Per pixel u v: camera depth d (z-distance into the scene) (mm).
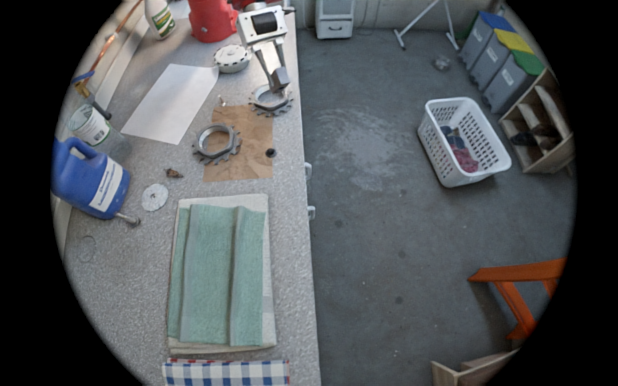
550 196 1506
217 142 582
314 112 1792
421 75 2005
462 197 1498
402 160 1615
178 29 815
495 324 1157
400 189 1519
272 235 484
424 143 1648
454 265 1310
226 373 361
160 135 592
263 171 548
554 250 1329
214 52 743
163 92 661
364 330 1167
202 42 771
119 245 466
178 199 516
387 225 1414
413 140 1690
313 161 1603
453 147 1572
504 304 1203
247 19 433
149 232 481
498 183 1547
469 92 1934
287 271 454
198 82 677
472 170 1505
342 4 1864
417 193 1508
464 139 1672
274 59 724
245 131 598
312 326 412
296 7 2088
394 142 1680
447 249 1351
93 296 414
